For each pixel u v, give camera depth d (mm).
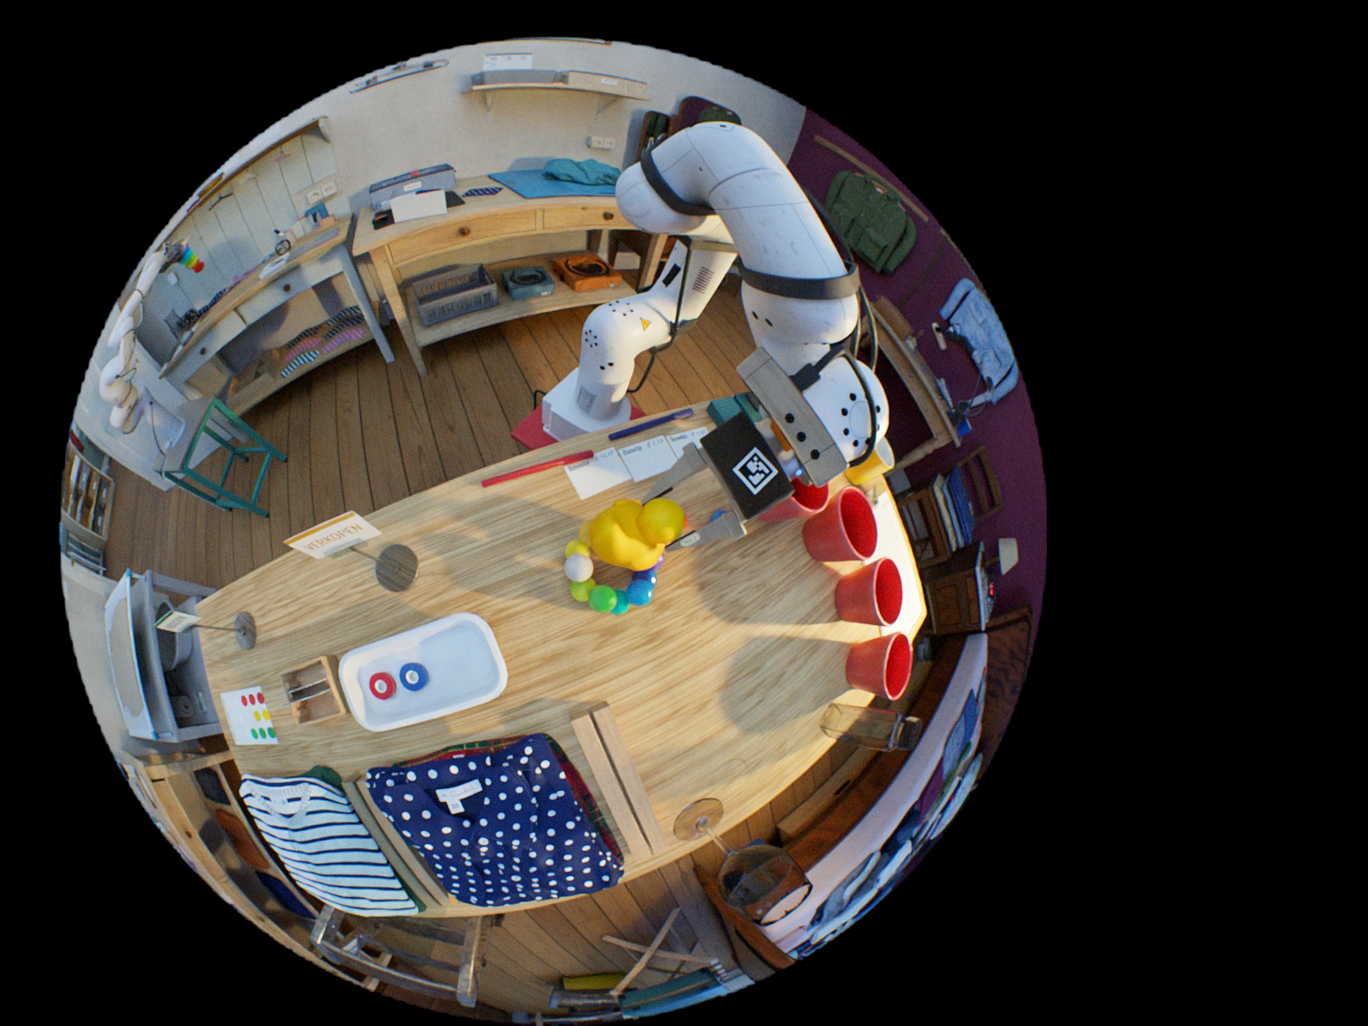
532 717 328
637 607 368
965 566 720
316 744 292
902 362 815
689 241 220
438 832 227
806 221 91
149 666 444
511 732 321
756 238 123
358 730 306
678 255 288
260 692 300
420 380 1349
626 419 525
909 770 461
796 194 81
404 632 319
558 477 407
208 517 1105
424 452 1243
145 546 995
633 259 1637
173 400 727
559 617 361
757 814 865
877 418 144
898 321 706
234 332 698
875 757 700
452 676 333
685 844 276
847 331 127
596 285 1299
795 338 167
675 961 481
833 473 132
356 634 340
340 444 1242
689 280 304
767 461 201
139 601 506
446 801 253
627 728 328
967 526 642
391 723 288
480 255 1336
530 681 339
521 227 808
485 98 388
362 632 342
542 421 595
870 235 570
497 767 263
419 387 1336
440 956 494
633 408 622
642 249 1261
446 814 240
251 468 1194
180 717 641
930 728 531
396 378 1350
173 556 1017
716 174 101
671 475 269
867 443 157
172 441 577
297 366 1136
